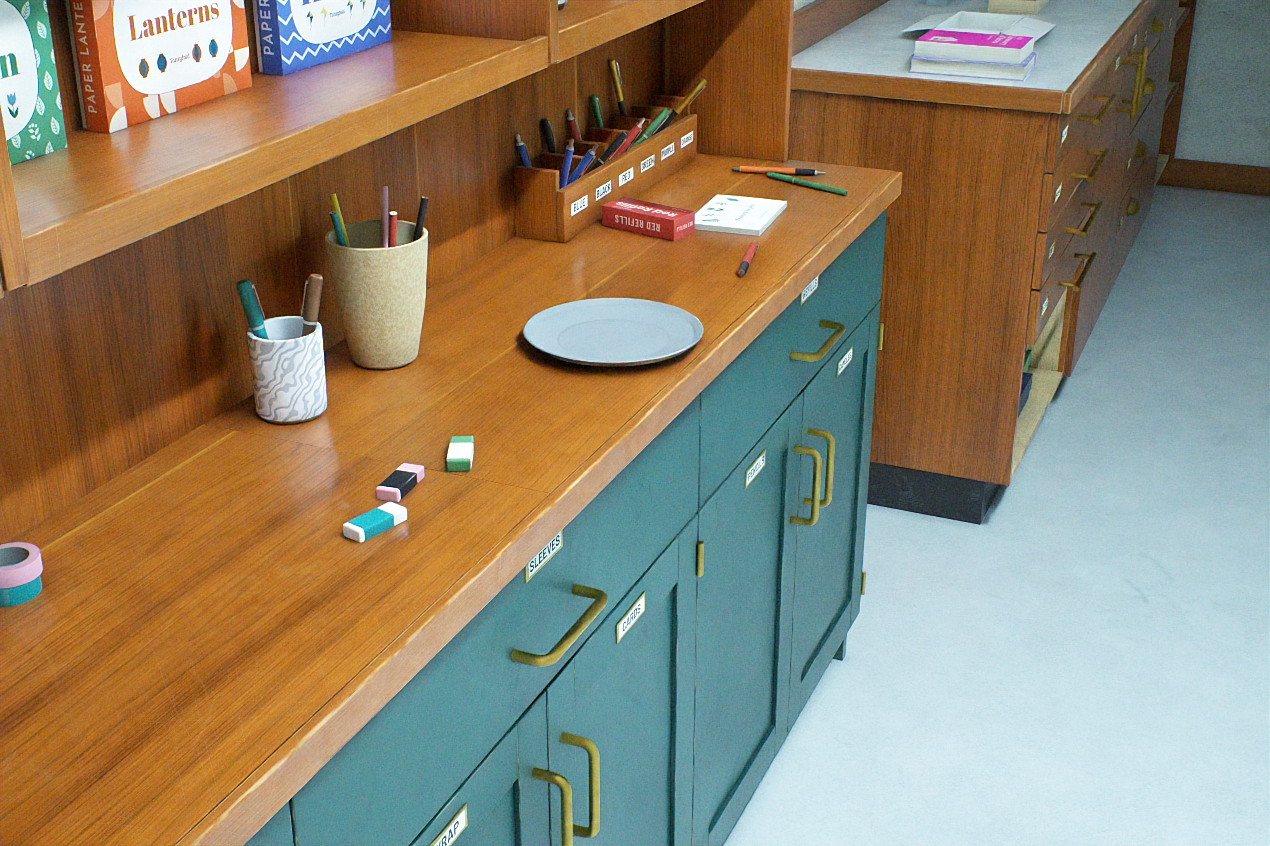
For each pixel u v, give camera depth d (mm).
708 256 2048
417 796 1300
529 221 2109
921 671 2753
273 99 1445
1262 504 3333
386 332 1666
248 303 1530
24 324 1320
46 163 1240
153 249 1454
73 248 1082
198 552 1326
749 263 2004
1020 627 2886
